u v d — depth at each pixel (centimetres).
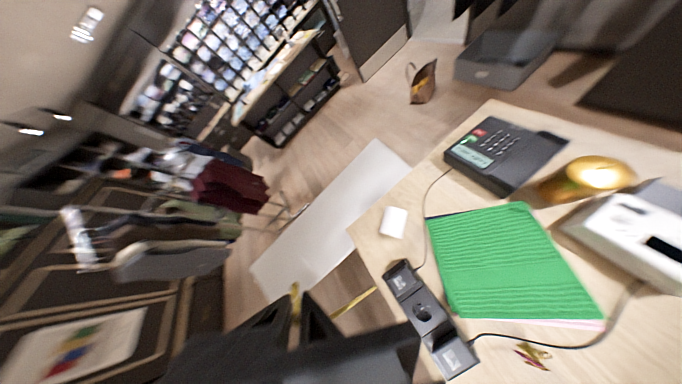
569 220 28.5
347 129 218.3
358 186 77.8
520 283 27.7
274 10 308.8
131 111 290.0
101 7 177.7
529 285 27.0
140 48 236.7
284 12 295.7
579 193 24.6
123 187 210.7
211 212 166.3
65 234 146.0
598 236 22.9
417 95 154.0
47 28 141.0
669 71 63.4
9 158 195.2
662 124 77.4
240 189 116.1
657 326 20.1
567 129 33.6
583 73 104.2
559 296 24.7
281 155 288.8
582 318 22.8
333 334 7.2
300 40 214.0
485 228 33.5
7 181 182.4
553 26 109.3
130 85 255.3
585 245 26.3
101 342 121.7
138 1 225.9
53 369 101.2
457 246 34.9
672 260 18.6
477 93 140.5
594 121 92.3
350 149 199.4
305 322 7.7
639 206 22.1
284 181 249.5
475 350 26.9
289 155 273.4
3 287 106.5
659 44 61.1
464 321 30.7
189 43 260.9
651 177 25.2
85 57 206.4
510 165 33.1
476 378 26.9
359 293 126.7
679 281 18.0
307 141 260.3
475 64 132.1
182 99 304.2
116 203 193.2
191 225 107.3
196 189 105.5
